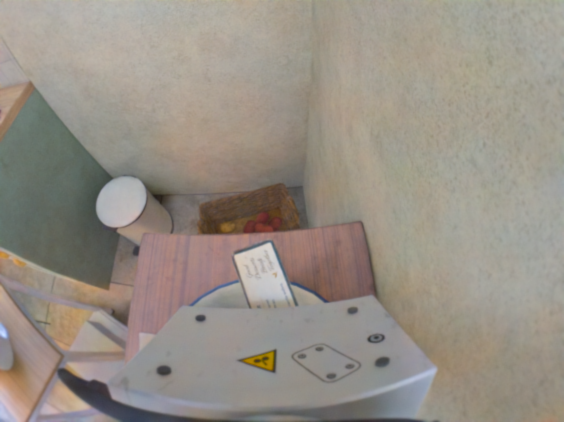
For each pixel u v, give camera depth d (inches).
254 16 26.37
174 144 42.25
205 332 3.93
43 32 27.57
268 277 6.41
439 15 6.36
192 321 4.41
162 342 3.48
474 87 5.20
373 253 13.05
